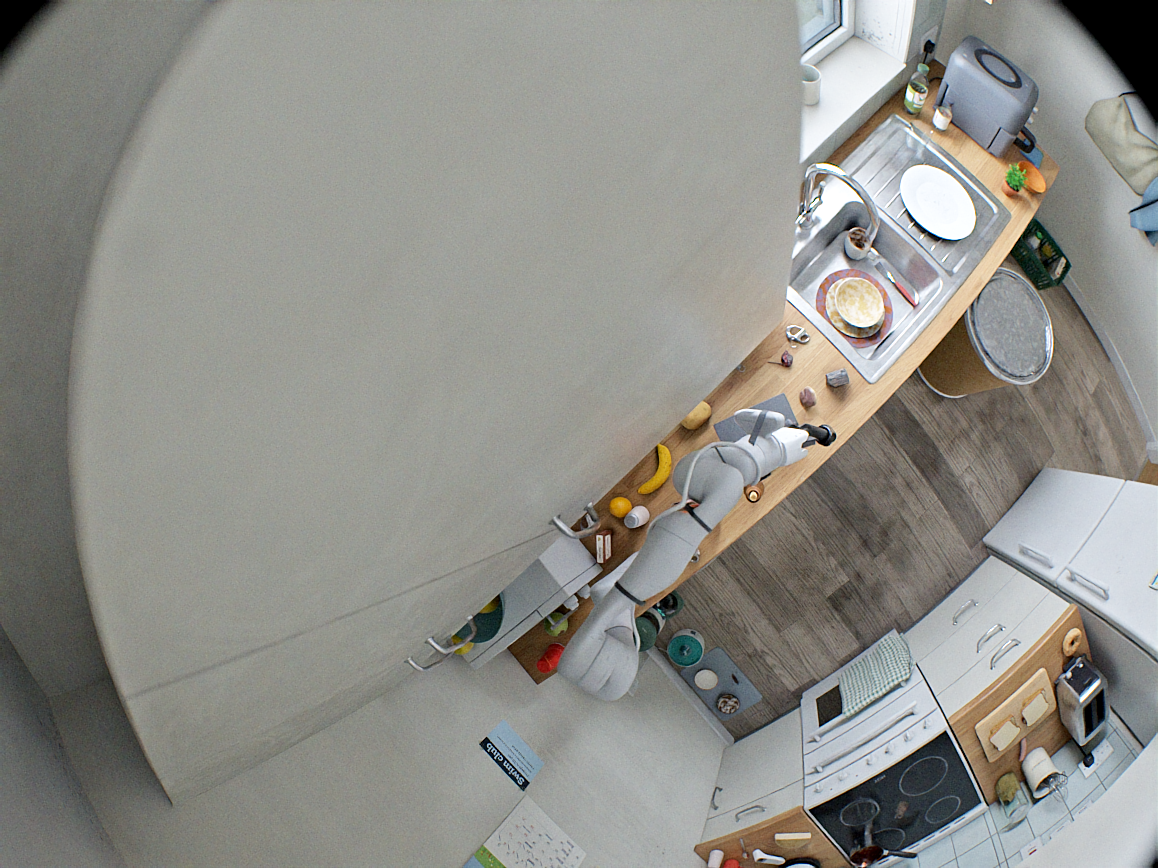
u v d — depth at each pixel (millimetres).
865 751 1098
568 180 126
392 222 100
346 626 363
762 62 107
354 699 794
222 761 453
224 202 61
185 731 266
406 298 128
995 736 718
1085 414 977
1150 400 562
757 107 134
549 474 417
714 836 1319
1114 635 406
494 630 1154
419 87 68
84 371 59
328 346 121
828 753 1261
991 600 1087
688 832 1362
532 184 119
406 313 134
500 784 1098
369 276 110
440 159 91
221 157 52
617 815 1252
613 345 270
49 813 136
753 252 286
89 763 385
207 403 100
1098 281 644
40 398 202
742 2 73
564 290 184
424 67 64
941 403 1447
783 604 1909
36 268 130
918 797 880
